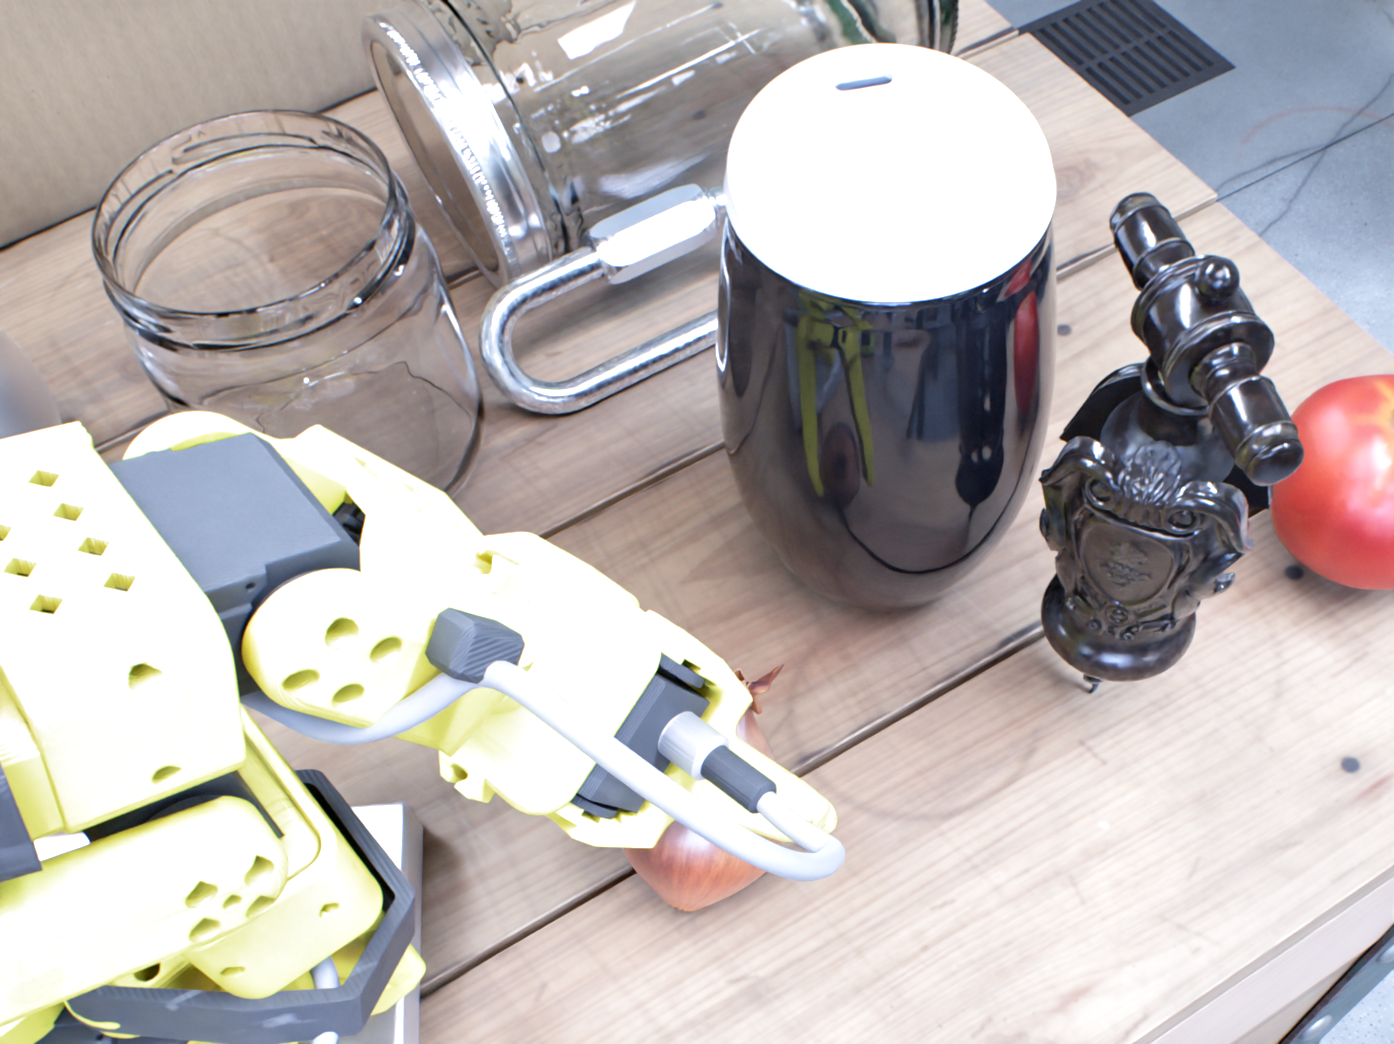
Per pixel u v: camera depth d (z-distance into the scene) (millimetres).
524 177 406
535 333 459
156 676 187
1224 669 401
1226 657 403
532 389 430
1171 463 289
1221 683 399
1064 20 1845
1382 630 407
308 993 268
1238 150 1732
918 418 315
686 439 439
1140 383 307
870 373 304
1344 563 382
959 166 297
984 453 332
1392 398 373
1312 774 387
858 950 366
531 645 246
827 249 288
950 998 361
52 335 462
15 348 401
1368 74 1793
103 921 208
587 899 379
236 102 486
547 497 430
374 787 388
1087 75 1792
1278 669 401
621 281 434
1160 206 279
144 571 190
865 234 290
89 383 453
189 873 215
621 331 459
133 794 200
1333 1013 653
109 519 194
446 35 390
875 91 303
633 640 268
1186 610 328
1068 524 315
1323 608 410
